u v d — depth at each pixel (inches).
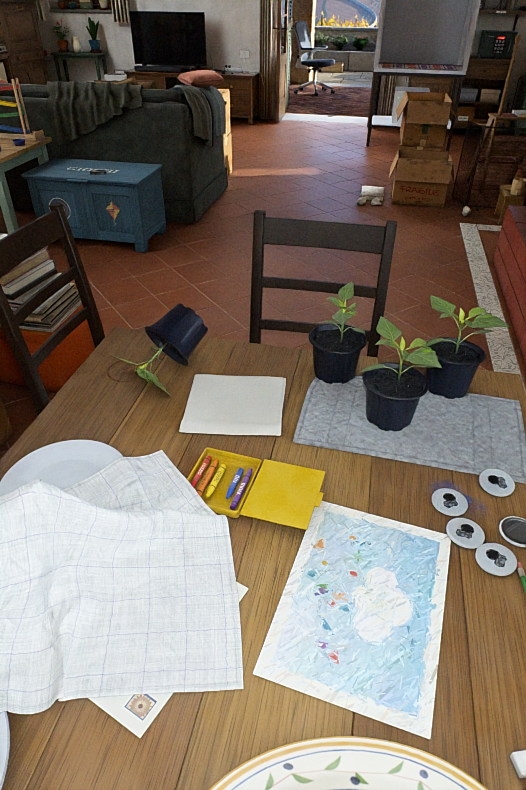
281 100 282.14
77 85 146.57
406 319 114.73
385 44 235.18
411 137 180.41
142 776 22.38
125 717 24.12
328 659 26.32
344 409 41.74
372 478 36.13
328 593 29.20
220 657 26.34
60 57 279.93
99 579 29.35
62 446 37.35
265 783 21.53
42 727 23.83
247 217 164.64
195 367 46.47
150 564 30.40
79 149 152.01
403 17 228.34
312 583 29.68
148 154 148.87
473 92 248.08
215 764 22.76
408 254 142.80
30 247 58.58
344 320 39.41
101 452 36.98
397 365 40.54
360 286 62.41
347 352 41.76
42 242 60.42
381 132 263.32
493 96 247.60
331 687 25.26
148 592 29.07
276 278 63.97
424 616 28.16
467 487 35.54
